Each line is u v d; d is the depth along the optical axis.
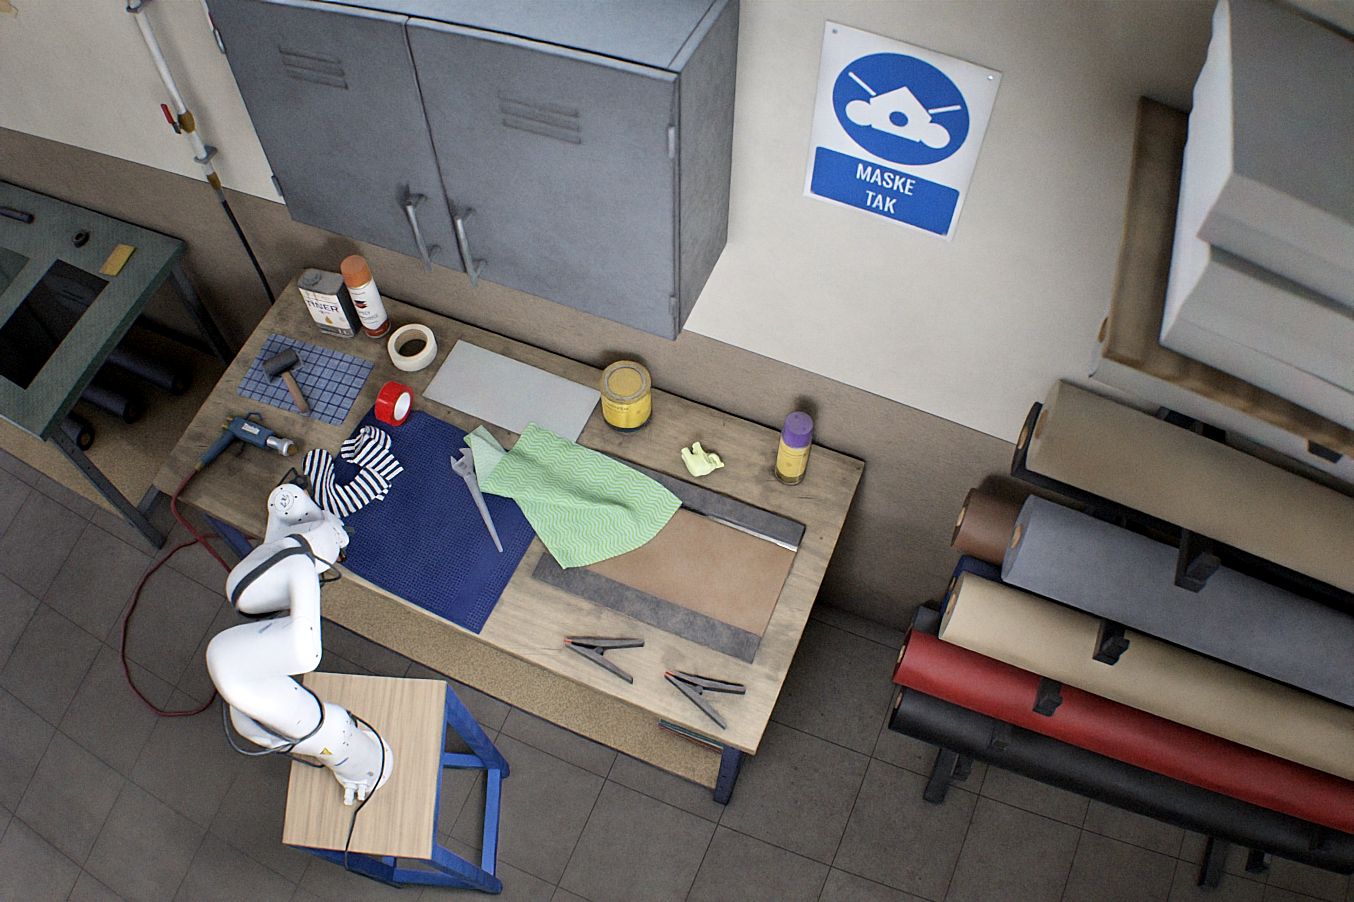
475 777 2.638
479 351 2.284
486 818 2.451
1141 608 1.432
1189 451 1.184
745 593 1.991
